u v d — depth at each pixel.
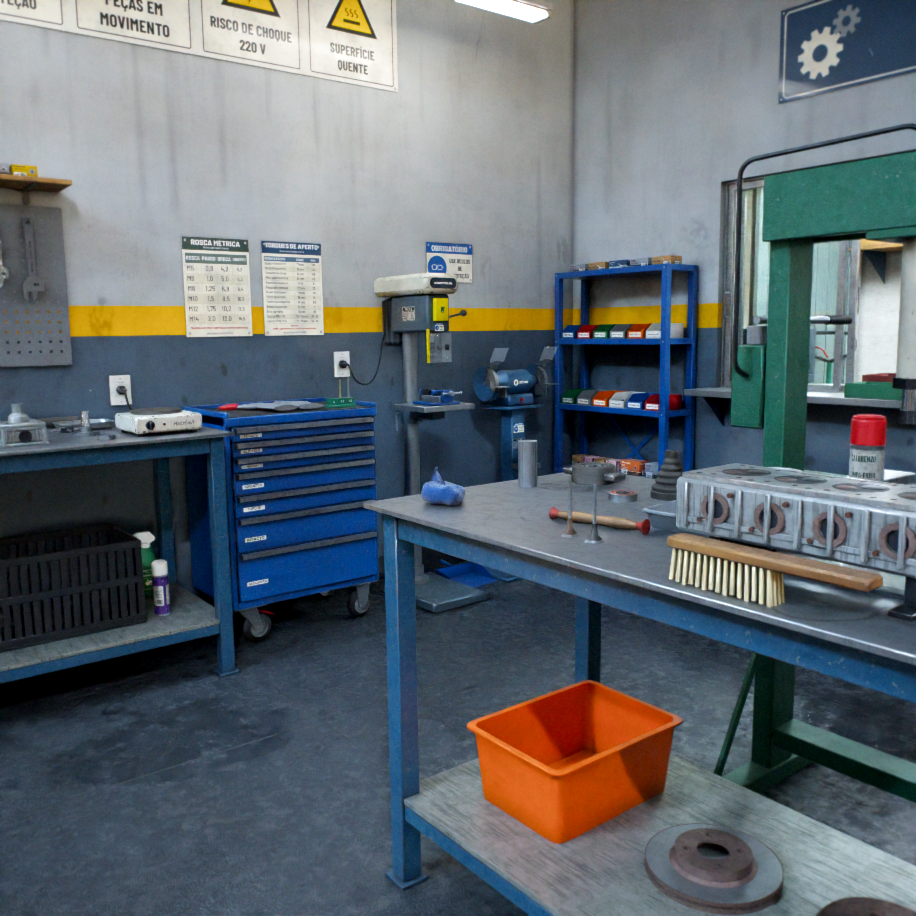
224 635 3.176
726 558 1.174
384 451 4.347
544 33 4.704
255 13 3.706
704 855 1.703
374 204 4.166
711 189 4.225
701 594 1.192
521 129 4.674
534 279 4.841
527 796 1.793
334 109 3.986
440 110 4.342
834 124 3.706
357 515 3.699
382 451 4.340
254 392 3.889
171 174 3.565
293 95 3.856
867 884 1.604
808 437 3.945
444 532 1.707
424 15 4.228
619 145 4.653
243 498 3.345
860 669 1.046
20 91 3.196
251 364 3.866
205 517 3.560
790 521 1.203
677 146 4.358
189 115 3.585
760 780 2.317
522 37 4.614
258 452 3.390
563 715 2.088
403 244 4.290
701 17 4.174
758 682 2.351
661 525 1.581
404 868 1.950
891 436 3.642
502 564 1.573
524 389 4.386
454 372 4.565
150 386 3.602
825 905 1.548
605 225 4.787
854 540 1.131
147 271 3.547
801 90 3.804
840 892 1.583
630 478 2.133
